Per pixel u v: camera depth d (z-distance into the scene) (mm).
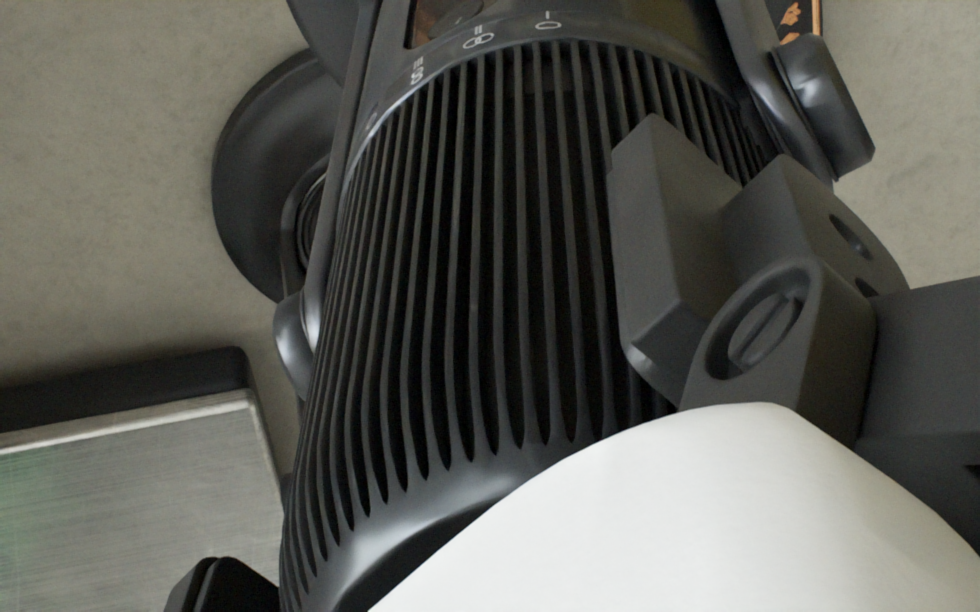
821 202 127
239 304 536
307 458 143
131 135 485
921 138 537
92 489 520
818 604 54
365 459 132
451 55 193
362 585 127
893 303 97
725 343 103
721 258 120
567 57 190
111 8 456
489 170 167
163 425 506
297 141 478
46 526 528
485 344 138
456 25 206
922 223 563
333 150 248
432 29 209
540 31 190
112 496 523
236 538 547
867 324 95
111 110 478
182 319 537
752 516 59
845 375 91
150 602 562
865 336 95
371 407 137
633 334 107
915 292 96
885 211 557
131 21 459
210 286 529
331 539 131
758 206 124
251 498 535
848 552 57
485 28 195
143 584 555
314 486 139
